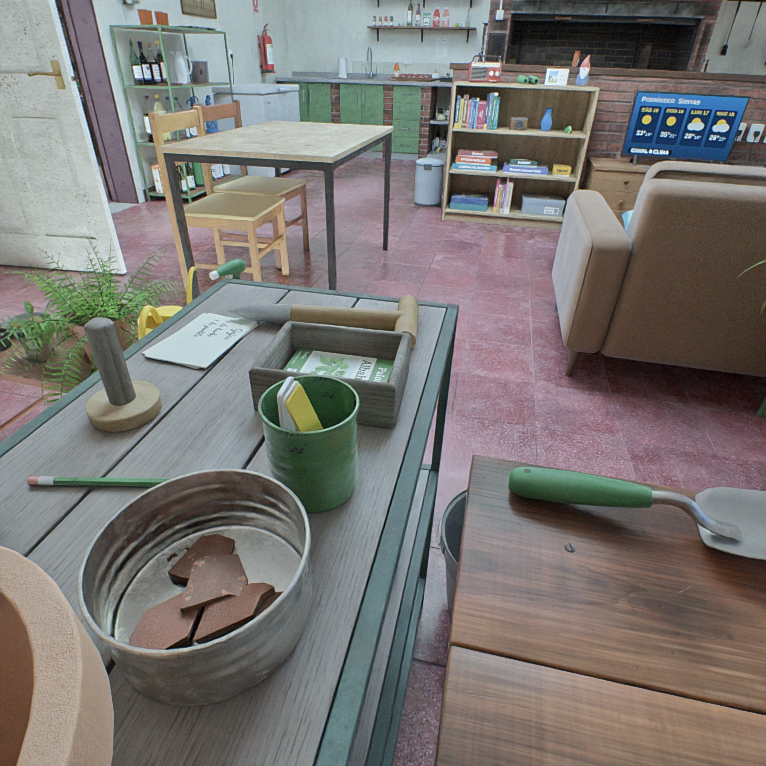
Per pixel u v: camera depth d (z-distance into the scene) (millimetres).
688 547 411
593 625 352
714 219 1554
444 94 6439
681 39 5385
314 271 2974
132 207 4152
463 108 3562
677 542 415
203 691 263
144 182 4245
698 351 1792
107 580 303
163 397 520
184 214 2288
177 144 2163
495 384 1973
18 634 165
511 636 344
